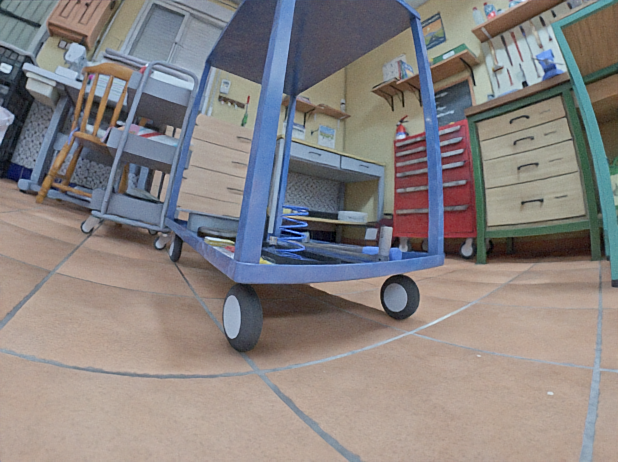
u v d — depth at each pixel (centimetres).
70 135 123.1
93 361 16.8
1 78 122.6
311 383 21.1
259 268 27.3
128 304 34.4
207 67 108.9
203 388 17.9
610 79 72.9
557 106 95.9
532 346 20.7
